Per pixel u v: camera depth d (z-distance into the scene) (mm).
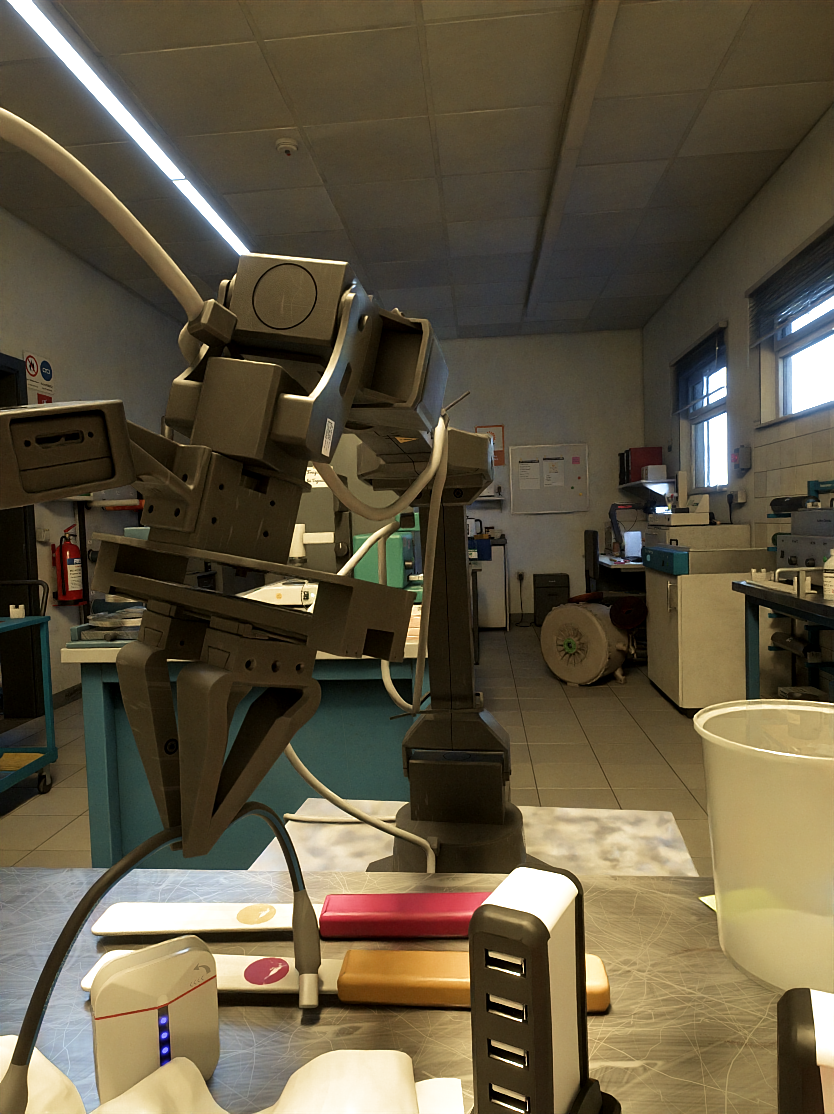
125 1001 263
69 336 4872
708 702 3903
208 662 258
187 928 377
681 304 6015
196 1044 277
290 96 3206
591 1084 250
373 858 802
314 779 582
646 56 3007
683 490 4929
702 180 4151
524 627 7359
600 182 4134
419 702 654
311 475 2559
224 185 4021
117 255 4995
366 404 334
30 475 198
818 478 3669
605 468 7538
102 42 2811
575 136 3460
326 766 1500
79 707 4624
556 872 255
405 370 337
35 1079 248
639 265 5542
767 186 4203
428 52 2935
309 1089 241
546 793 2935
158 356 6230
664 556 4063
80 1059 297
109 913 394
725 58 3042
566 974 241
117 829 1532
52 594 4598
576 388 7522
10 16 2653
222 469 255
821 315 3735
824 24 2844
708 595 3872
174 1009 270
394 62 2992
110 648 1458
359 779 1495
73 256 4948
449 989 318
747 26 2843
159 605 282
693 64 3071
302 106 3285
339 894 395
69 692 4746
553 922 229
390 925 373
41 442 205
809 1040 171
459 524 642
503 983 224
